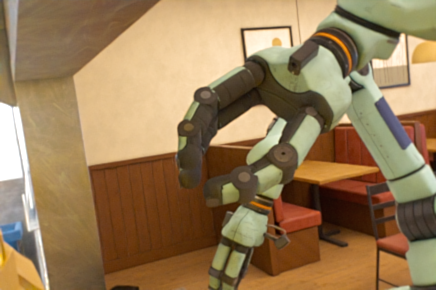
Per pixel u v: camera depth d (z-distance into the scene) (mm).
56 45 617
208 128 440
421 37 510
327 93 423
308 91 430
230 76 436
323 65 439
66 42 602
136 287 1043
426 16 492
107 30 553
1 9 876
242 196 387
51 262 1063
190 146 388
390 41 505
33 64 780
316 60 439
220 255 847
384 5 482
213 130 446
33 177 1038
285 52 450
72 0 397
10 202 3595
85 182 1086
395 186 1094
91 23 501
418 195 1075
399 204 1123
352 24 485
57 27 502
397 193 1106
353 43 478
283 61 441
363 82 1044
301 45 461
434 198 1054
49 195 1054
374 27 497
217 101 426
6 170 3575
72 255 1082
